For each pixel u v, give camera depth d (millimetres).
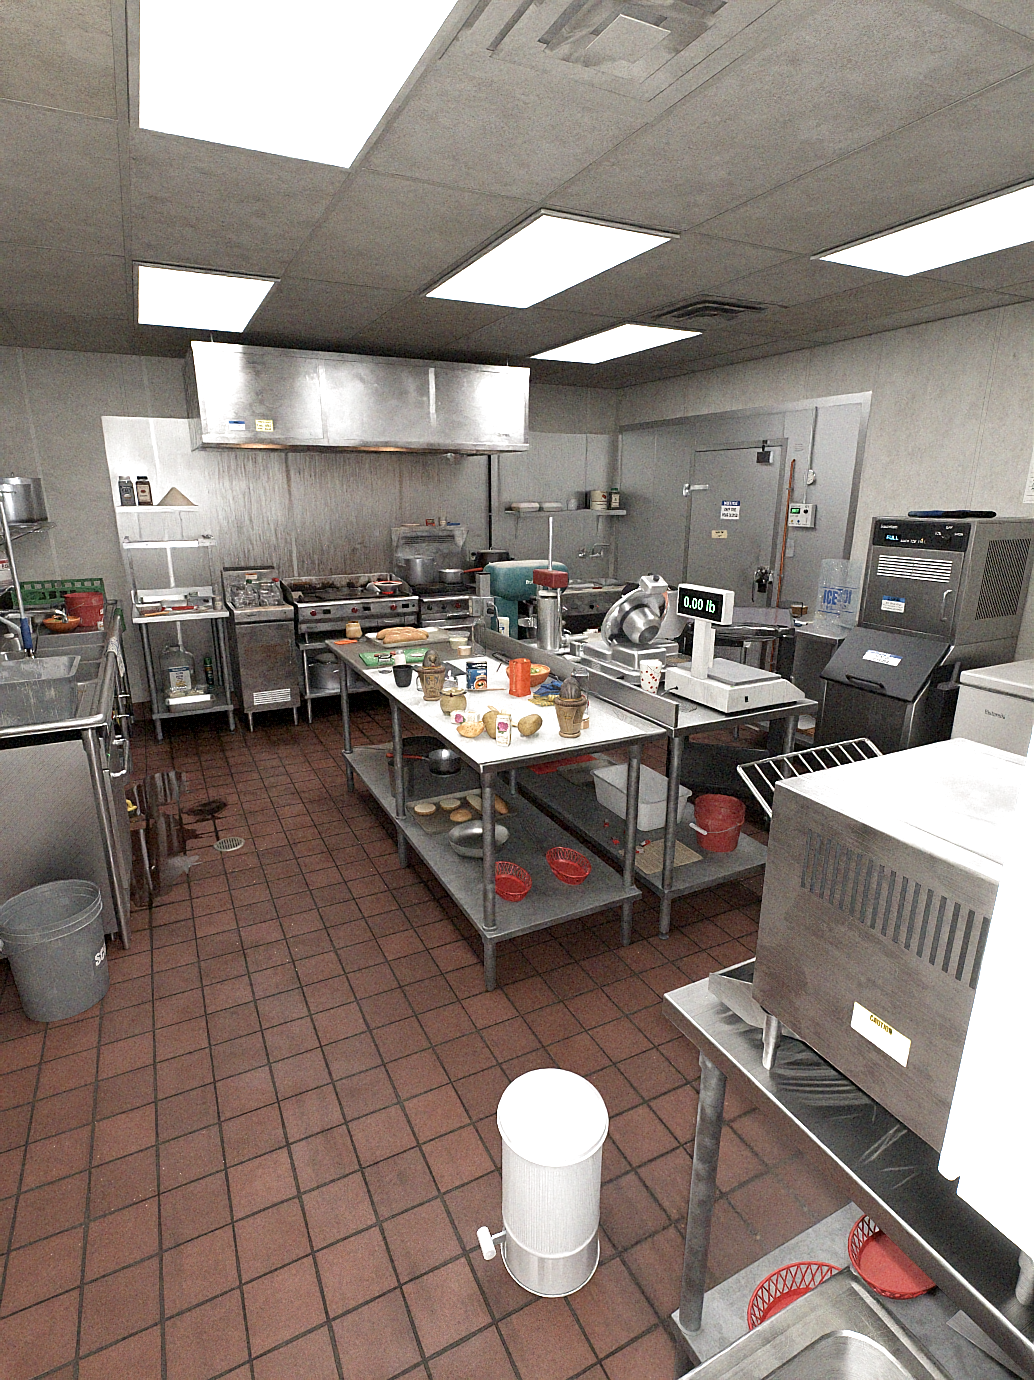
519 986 2536
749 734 5149
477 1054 2231
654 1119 1999
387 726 5339
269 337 4363
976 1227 790
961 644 3563
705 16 1366
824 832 849
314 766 4567
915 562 3661
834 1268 1356
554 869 2739
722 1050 1043
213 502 5362
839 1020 864
